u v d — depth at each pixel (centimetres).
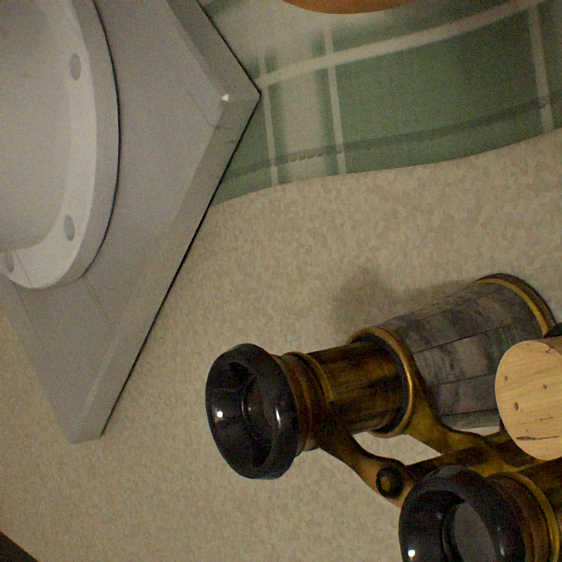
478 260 30.9
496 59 29.3
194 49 37.1
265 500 40.0
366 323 34.7
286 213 37.0
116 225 42.2
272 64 36.4
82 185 41.6
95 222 42.1
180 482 44.3
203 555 43.7
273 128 36.8
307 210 36.2
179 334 42.9
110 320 43.5
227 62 37.2
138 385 45.7
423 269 32.6
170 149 38.8
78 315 45.5
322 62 34.5
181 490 44.3
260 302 38.7
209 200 39.6
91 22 40.9
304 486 38.2
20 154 40.9
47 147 41.4
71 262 43.3
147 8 38.8
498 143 29.7
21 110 40.6
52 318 47.3
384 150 33.0
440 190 31.6
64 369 47.1
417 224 32.5
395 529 34.9
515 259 29.9
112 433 48.0
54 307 47.0
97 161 40.9
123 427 47.2
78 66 41.5
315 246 36.1
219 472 42.1
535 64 28.3
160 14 38.2
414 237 32.7
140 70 39.6
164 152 39.1
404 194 32.7
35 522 55.5
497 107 29.5
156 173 39.7
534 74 28.4
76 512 51.7
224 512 42.2
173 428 44.1
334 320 35.9
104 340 44.1
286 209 37.0
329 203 35.3
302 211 36.4
